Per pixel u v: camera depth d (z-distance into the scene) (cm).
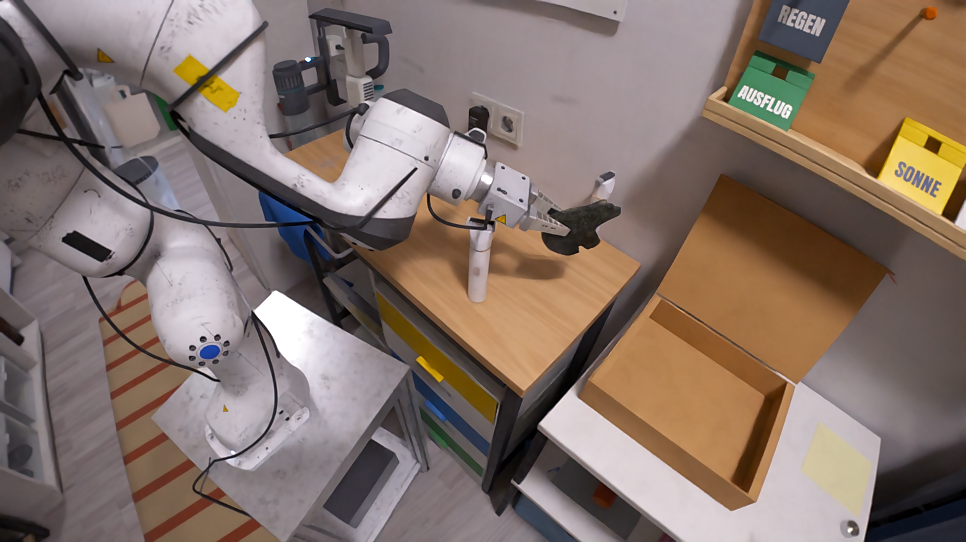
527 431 118.0
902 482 50.9
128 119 265.8
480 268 61.7
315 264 126.6
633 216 72.8
